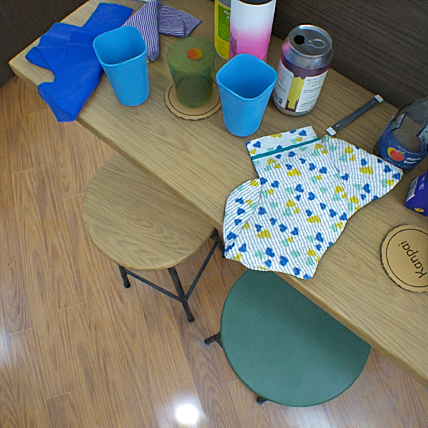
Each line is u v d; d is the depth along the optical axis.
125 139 0.544
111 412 1.227
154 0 0.622
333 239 0.480
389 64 0.518
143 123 0.554
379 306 0.454
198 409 1.232
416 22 0.443
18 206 1.509
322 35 0.462
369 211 0.501
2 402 1.232
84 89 0.560
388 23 0.471
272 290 0.763
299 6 0.544
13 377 1.265
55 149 1.607
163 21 0.627
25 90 1.732
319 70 0.462
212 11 0.642
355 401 1.235
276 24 0.602
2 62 1.660
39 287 1.386
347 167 0.511
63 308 1.357
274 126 0.551
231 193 0.506
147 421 1.217
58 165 1.578
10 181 1.552
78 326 1.334
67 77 0.581
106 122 0.555
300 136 0.539
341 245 0.484
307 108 0.533
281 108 0.543
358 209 0.502
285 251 0.462
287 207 0.489
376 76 0.550
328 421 1.213
